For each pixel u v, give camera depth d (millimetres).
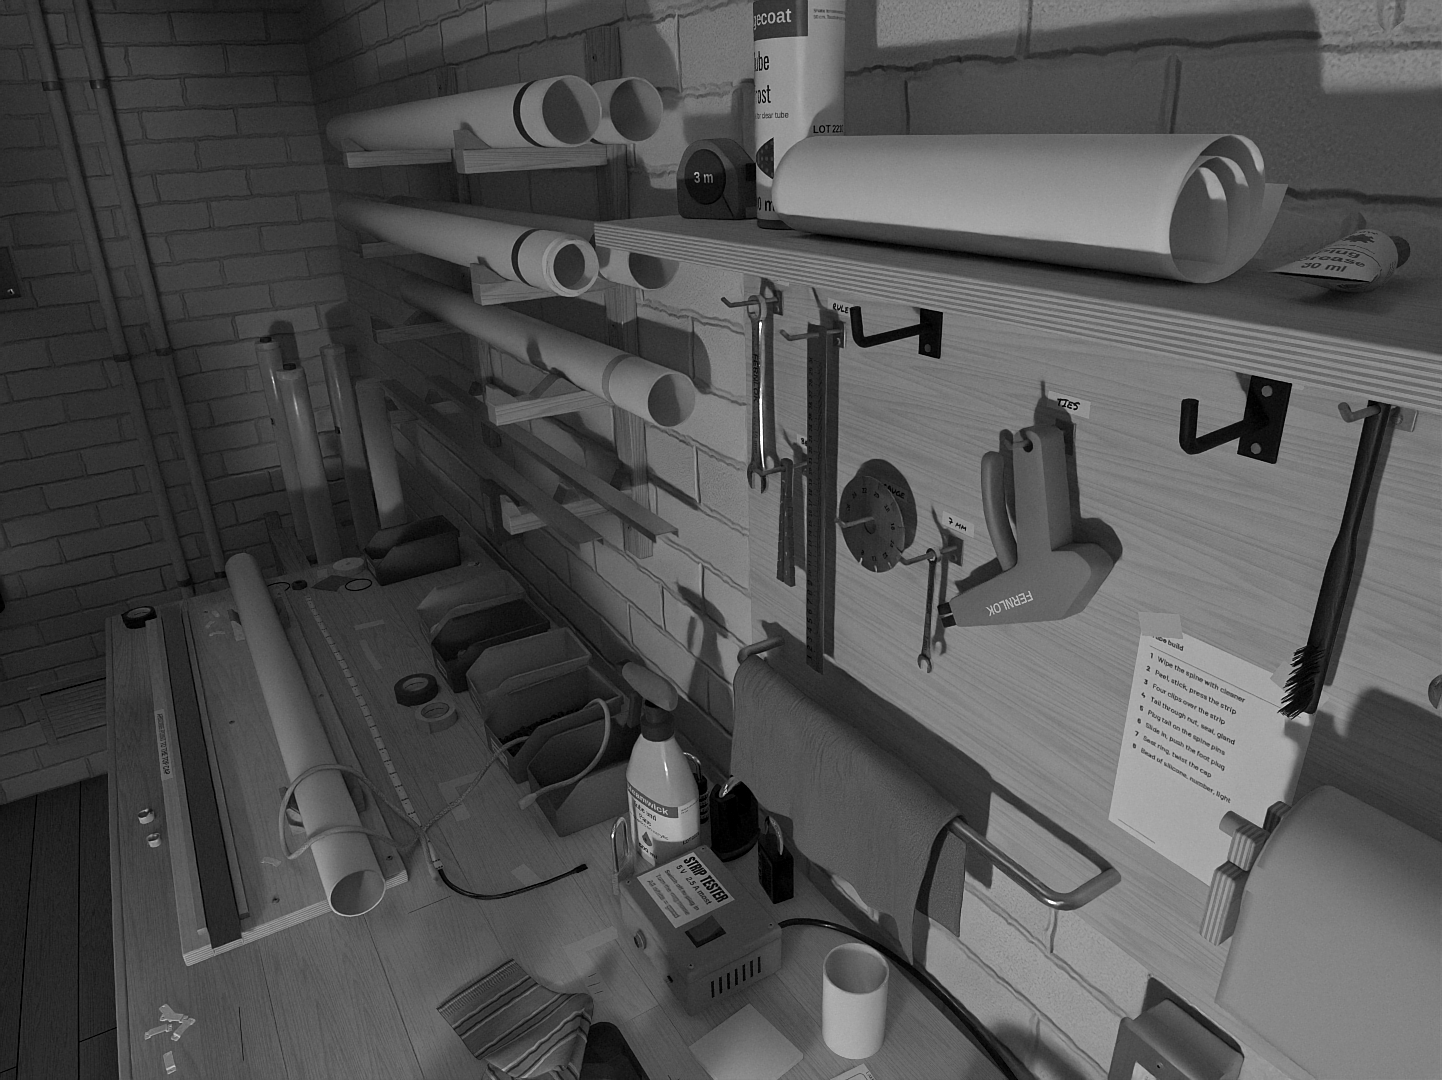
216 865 1083
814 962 970
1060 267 484
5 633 2509
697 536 1158
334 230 2624
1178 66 514
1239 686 554
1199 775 592
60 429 2427
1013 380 648
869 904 853
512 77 1310
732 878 1000
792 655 993
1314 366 331
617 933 1014
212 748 1301
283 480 2773
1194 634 573
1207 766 586
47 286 2311
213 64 2343
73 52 2184
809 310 827
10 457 2387
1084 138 451
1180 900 628
